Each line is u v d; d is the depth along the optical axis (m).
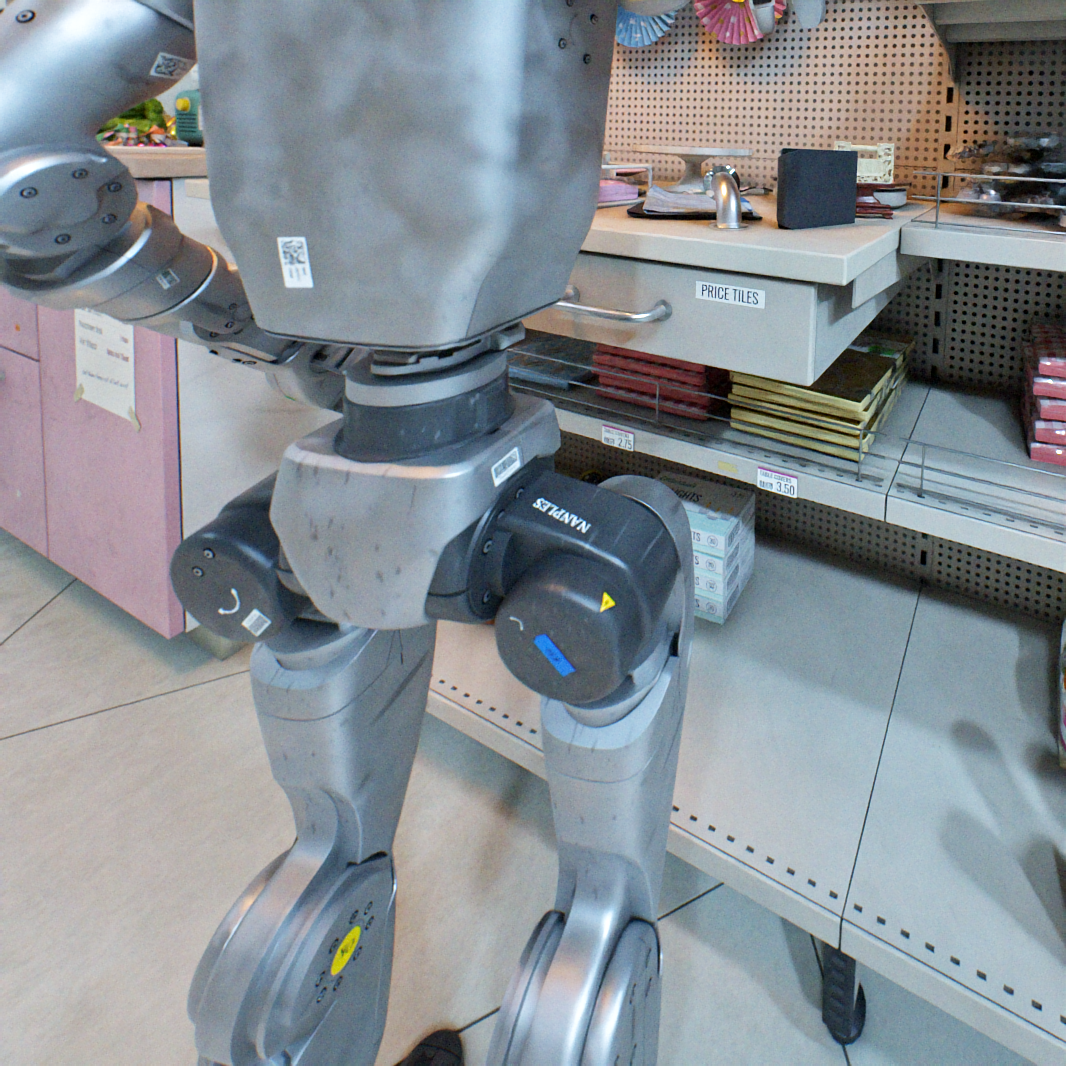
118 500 0.920
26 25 0.277
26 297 0.305
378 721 0.414
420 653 0.446
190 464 0.891
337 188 0.284
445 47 0.270
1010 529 0.576
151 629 0.995
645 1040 0.386
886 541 0.994
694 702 0.748
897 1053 0.564
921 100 0.937
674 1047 0.561
